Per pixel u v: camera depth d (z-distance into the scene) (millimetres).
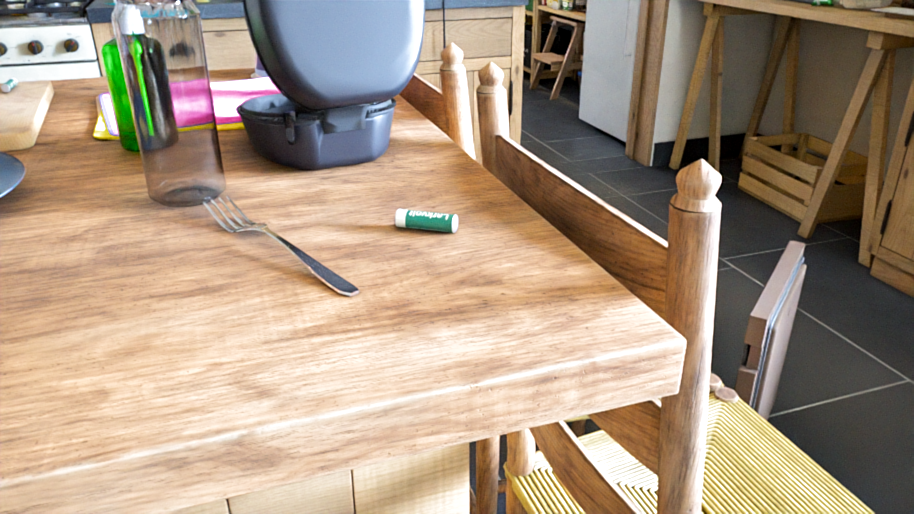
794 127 3476
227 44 2175
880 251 2408
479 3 2351
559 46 5347
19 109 853
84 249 540
